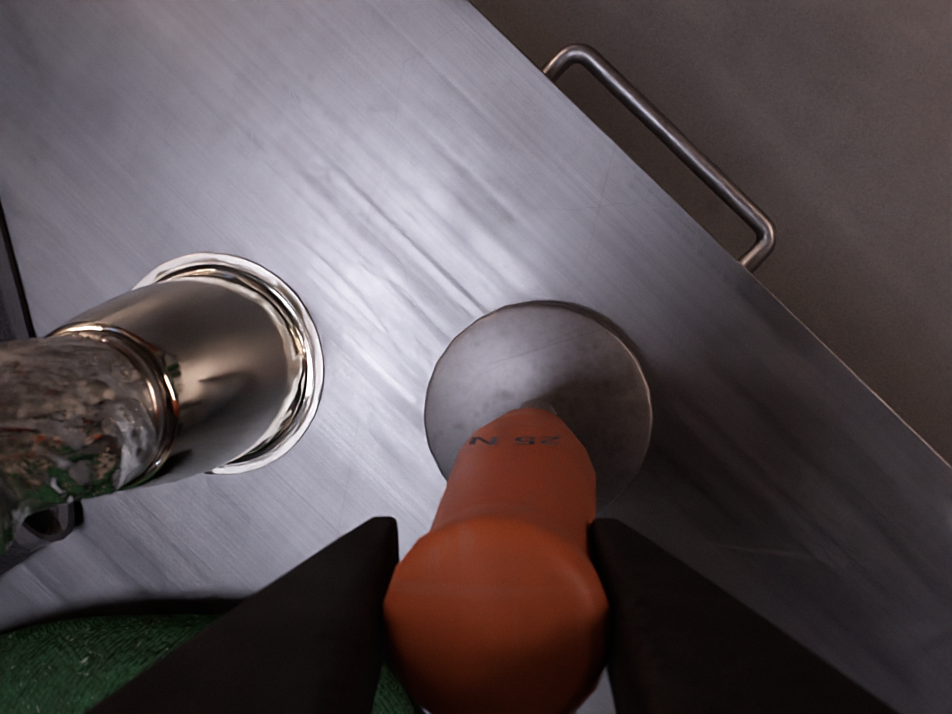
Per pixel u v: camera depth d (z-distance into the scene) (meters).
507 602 0.101
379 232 0.240
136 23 0.240
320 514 0.255
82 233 0.252
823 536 0.237
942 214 1.016
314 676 0.087
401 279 0.241
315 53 0.235
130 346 0.184
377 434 0.249
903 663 0.239
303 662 0.089
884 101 1.006
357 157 0.238
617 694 0.101
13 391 0.143
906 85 1.000
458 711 0.105
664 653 0.091
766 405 0.233
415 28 0.230
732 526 0.240
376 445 0.250
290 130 0.239
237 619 0.098
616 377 0.225
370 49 0.233
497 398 0.230
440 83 0.232
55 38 0.244
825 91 1.012
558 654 0.102
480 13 0.228
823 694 0.083
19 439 0.138
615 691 0.103
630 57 1.035
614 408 0.227
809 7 1.001
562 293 0.236
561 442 0.155
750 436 0.235
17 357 0.153
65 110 0.247
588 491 0.146
